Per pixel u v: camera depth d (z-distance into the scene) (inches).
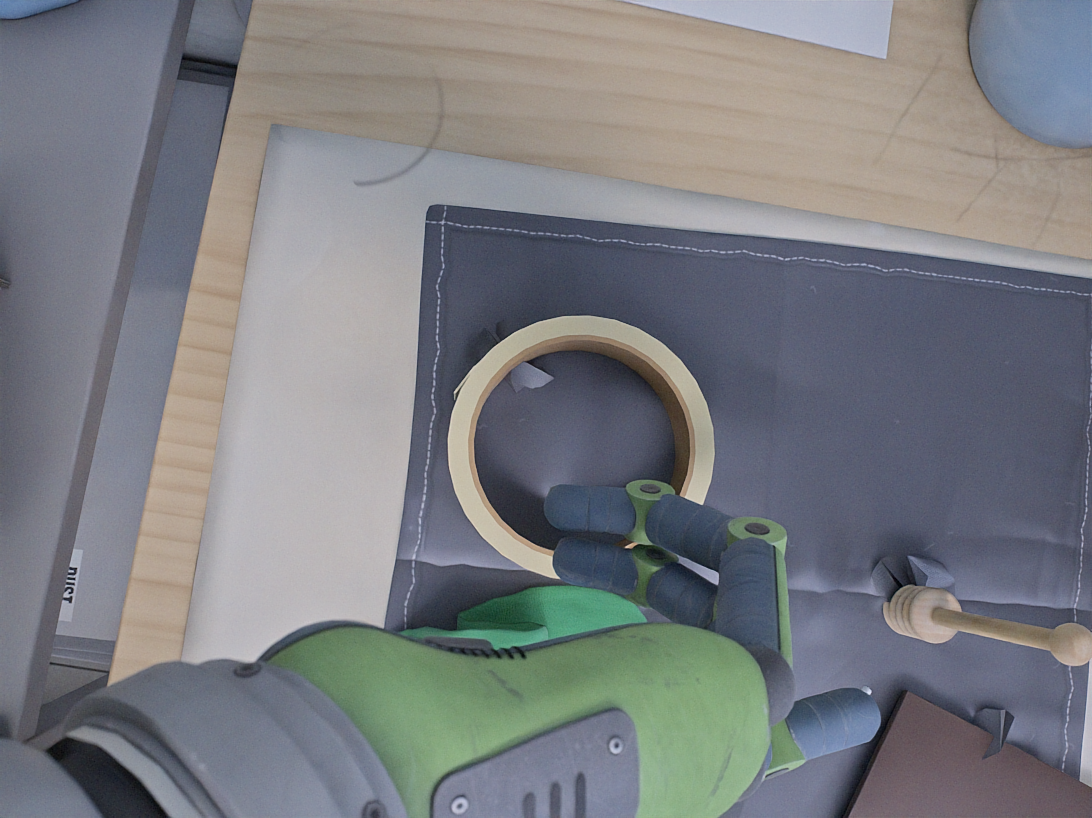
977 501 15.34
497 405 14.64
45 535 16.52
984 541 15.28
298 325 14.51
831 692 10.54
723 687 7.47
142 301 27.43
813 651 14.78
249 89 14.76
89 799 4.97
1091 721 15.28
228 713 5.28
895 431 15.29
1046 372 15.66
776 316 15.25
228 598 14.07
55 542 16.54
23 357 16.73
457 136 15.03
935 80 15.95
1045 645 11.28
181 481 14.16
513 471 14.54
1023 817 14.67
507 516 14.53
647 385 14.93
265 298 14.49
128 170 17.18
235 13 25.37
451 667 6.58
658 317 15.05
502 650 7.20
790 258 15.36
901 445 15.28
